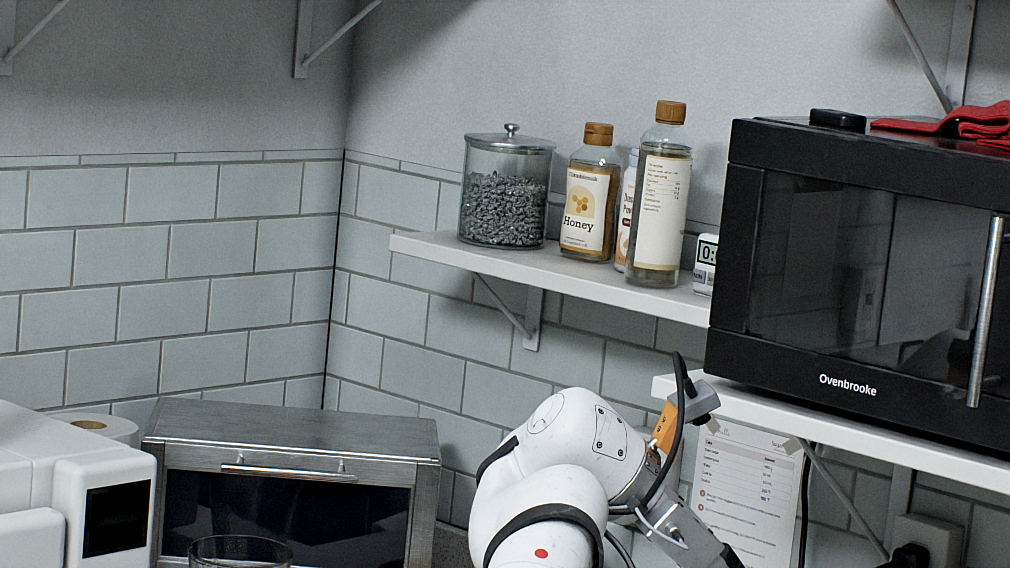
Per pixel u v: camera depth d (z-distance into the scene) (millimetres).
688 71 2611
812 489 2532
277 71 2881
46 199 2635
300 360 3015
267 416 2737
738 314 2118
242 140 2857
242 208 2880
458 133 2862
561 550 1693
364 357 3003
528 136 2681
